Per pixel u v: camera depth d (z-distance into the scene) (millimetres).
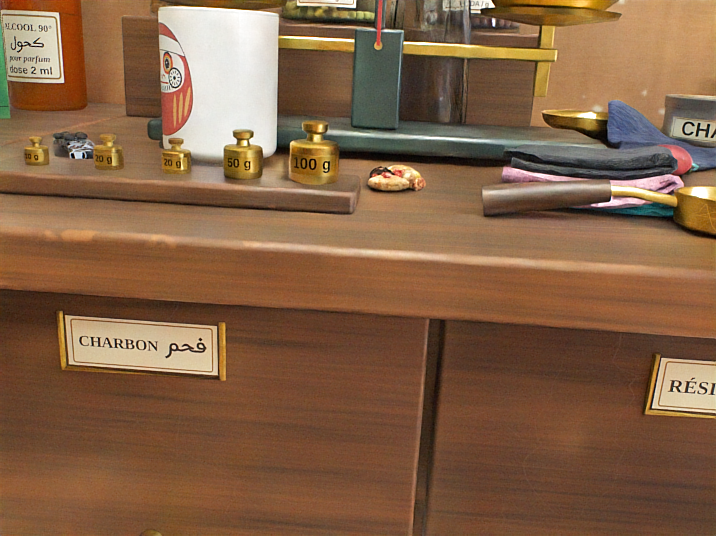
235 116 430
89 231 299
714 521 347
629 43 803
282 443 352
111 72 856
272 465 356
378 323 329
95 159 368
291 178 363
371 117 521
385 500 357
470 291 292
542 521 354
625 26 798
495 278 290
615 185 349
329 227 323
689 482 341
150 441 357
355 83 515
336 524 363
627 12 793
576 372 329
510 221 351
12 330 344
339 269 294
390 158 535
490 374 332
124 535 375
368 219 342
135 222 316
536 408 336
